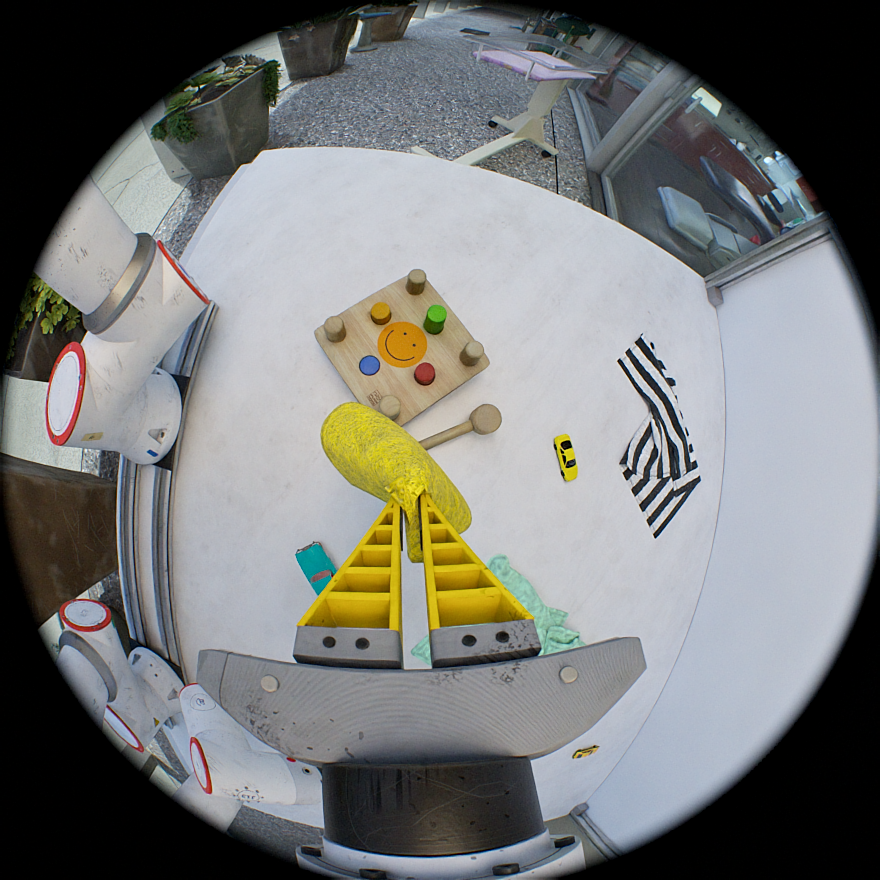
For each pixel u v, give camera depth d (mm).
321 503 453
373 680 77
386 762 55
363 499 464
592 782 504
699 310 621
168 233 1029
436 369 440
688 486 568
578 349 538
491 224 528
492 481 497
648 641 539
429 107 1333
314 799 173
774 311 430
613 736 518
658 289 594
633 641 88
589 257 562
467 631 102
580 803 495
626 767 479
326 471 457
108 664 165
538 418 516
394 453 195
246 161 1086
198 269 429
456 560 146
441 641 98
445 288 504
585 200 1444
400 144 1274
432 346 442
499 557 479
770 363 464
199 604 401
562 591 508
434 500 206
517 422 510
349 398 469
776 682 230
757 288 474
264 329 450
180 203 1038
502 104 1442
